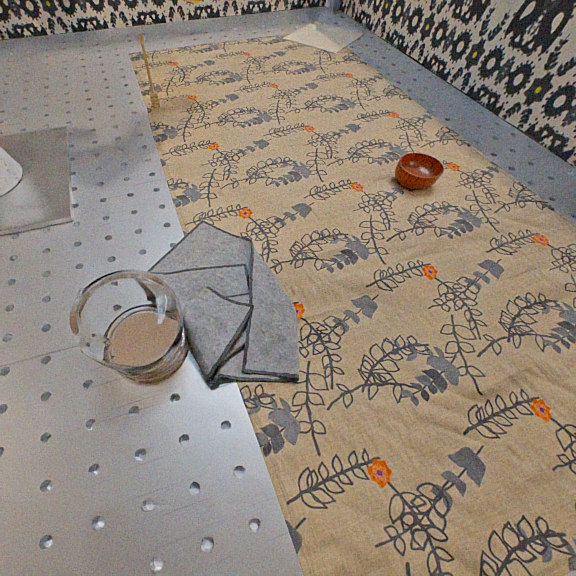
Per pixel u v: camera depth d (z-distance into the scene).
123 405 0.291
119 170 0.483
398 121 0.562
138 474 0.260
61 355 0.317
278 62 0.695
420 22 0.671
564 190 0.461
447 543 0.236
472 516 0.245
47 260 0.385
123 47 0.739
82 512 0.246
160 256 0.389
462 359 0.316
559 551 0.233
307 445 0.272
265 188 0.460
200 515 0.245
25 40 0.759
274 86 0.630
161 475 0.260
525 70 0.518
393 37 0.747
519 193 0.456
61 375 0.306
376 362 0.314
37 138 0.513
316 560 0.230
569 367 0.312
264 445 0.272
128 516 0.245
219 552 0.233
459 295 0.358
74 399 0.293
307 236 0.407
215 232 0.407
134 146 0.518
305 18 0.850
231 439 0.275
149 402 0.292
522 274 0.375
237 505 0.249
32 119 0.563
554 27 0.469
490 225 0.420
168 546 0.235
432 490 0.254
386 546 0.235
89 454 0.268
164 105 0.582
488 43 0.559
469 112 0.582
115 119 0.564
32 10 0.733
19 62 0.692
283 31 0.798
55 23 0.766
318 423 0.282
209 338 0.292
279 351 0.309
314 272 0.375
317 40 0.761
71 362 0.313
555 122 0.501
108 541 0.236
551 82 0.493
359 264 0.382
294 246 0.398
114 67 0.680
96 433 0.277
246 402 0.292
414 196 0.451
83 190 0.457
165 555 0.232
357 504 0.249
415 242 0.402
